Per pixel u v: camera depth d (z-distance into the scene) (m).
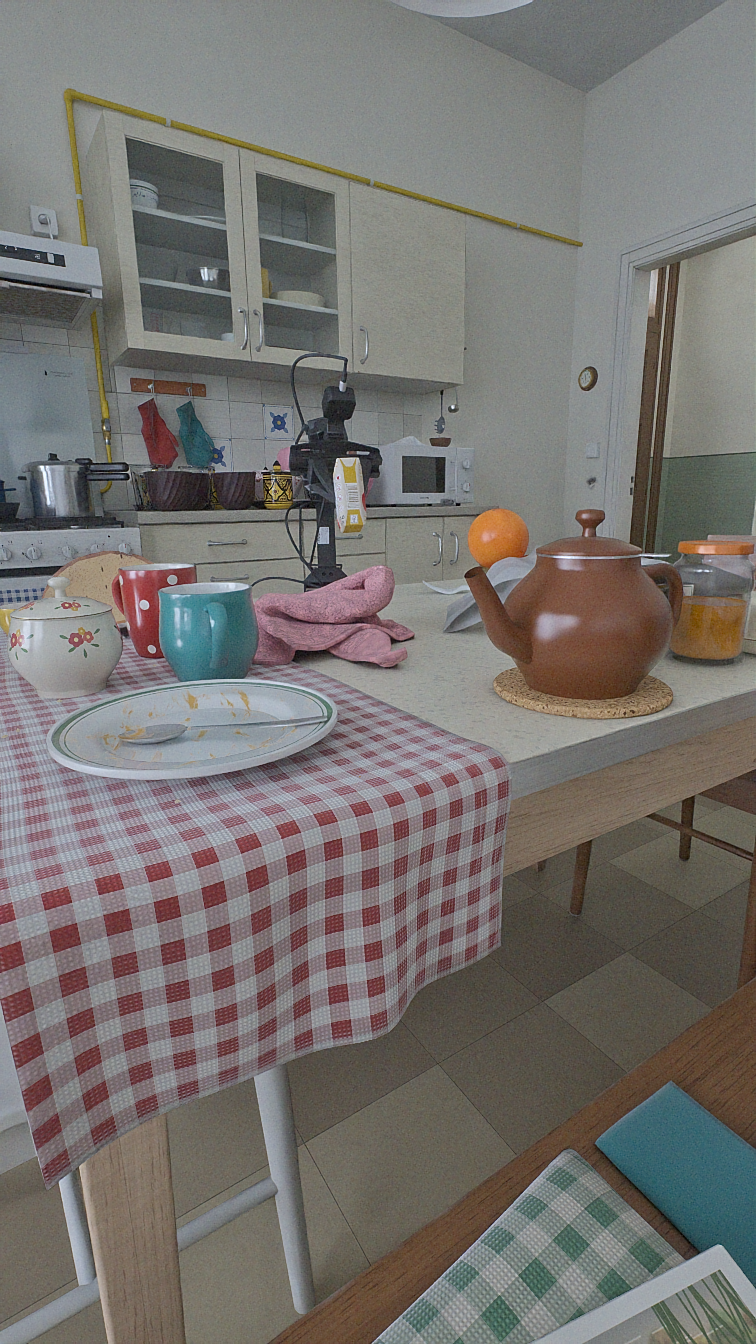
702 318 4.930
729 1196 0.430
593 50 3.126
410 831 0.362
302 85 2.666
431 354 2.871
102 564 0.806
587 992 1.235
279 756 0.376
